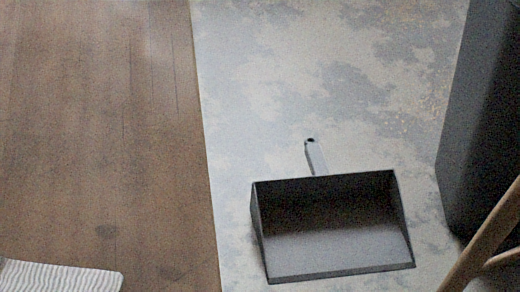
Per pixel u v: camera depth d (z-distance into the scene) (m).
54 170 0.496
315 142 1.744
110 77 0.557
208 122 1.849
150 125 0.529
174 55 0.579
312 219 1.677
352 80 1.989
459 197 1.622
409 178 1.782
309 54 2.043
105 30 0.591
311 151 1.719
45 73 0.555
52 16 0.597
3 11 0.597
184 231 0.473
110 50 0.577
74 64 0.564
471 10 1.525
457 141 1.616
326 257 1.614
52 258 0.453
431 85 2.000
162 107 0.542
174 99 0.548
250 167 1.765
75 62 0.565
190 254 0.462
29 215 0.472
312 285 1.569
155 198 0.488
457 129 1.617
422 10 2.210
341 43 2.083
